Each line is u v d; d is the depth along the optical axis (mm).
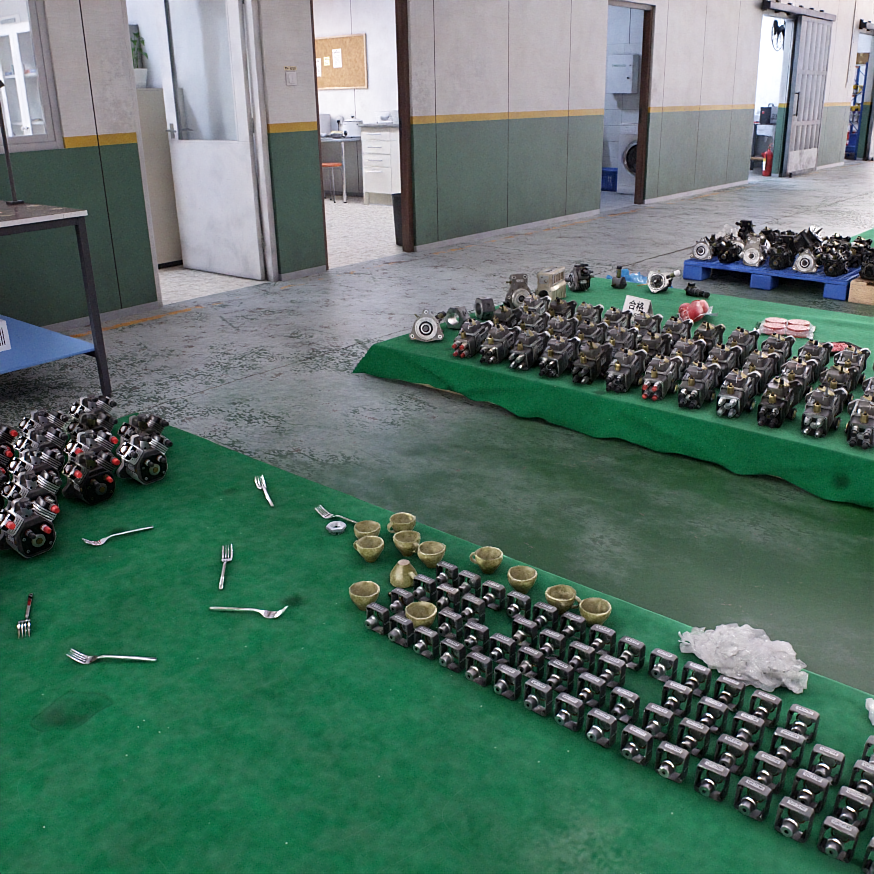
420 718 1598
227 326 4933
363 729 1573
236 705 1639
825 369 3397
